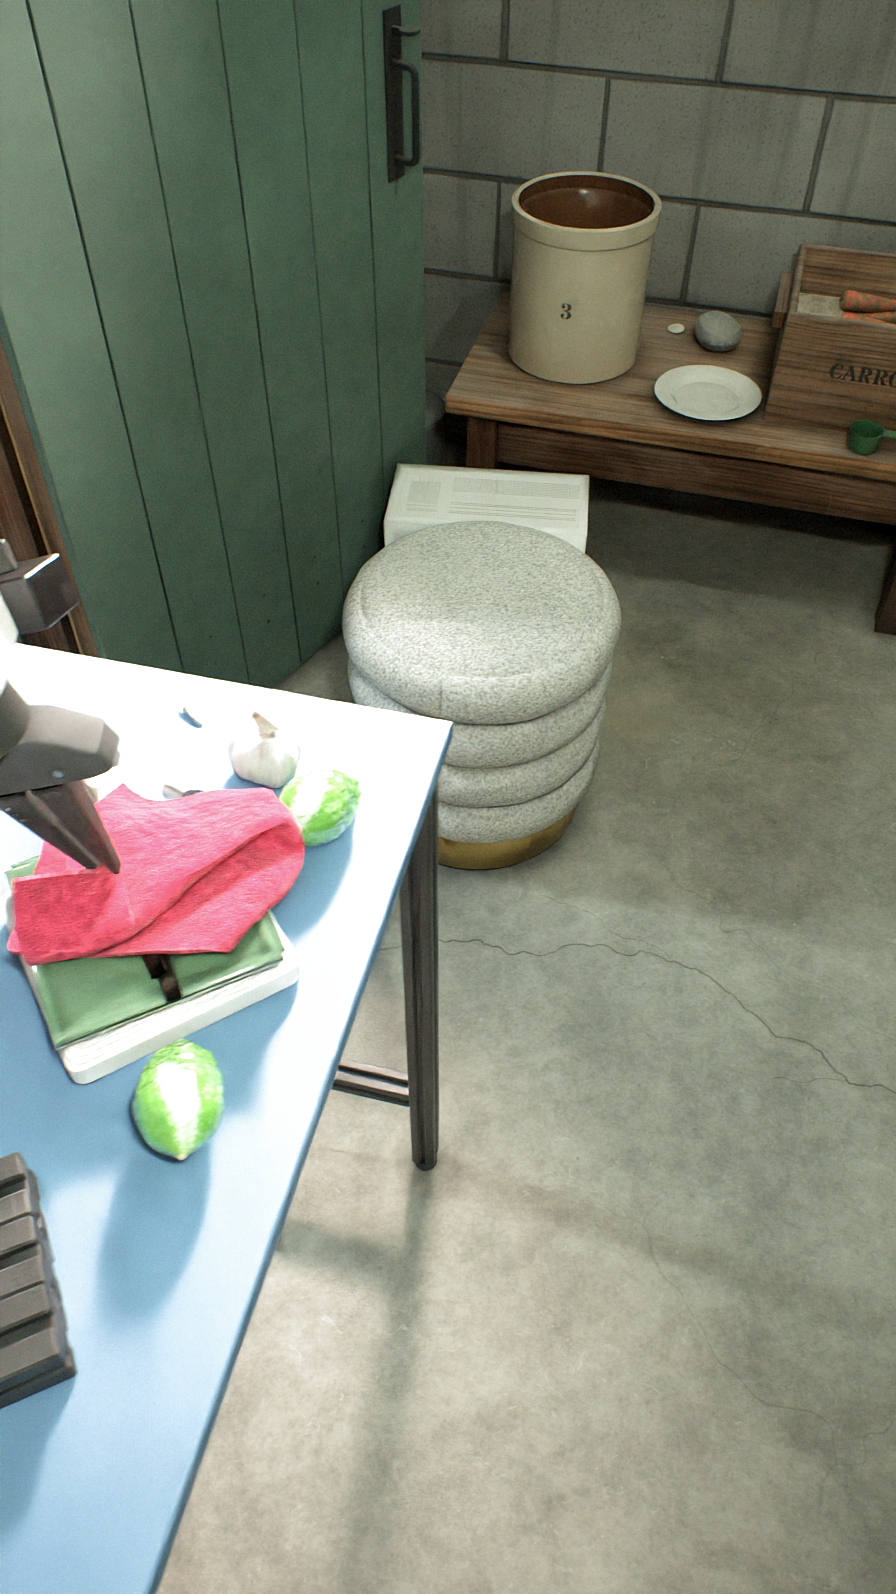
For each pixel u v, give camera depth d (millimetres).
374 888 817
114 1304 627
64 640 1755
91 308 1424
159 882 719
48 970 709
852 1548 1261
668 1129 1586
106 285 1427
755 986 1741
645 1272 1457
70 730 610
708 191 2183
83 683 957
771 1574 1244
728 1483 1302
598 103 2124
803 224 2181
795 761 2055
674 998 1726
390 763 899
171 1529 561
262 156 1542
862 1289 1445
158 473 1649
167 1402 595
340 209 1716
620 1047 1670
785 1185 1534
